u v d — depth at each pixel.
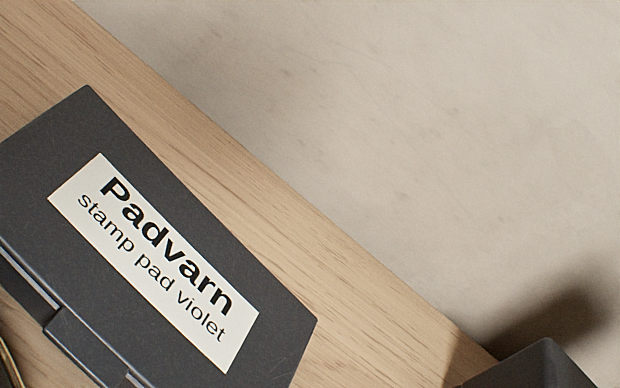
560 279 0.350
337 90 0.305
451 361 0.330
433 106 0.303
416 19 0.282
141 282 0.199
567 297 0.357
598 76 0.284
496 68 0.289
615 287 0.349
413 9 0.279
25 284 0.178
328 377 0.261
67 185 0.198
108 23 0.298
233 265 0.232
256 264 0.241
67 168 0.202
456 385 0.304
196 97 0.315
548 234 0.335
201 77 0.309
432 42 0.287
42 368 0.178
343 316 0.290
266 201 0.296
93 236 0.195
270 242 0.283
